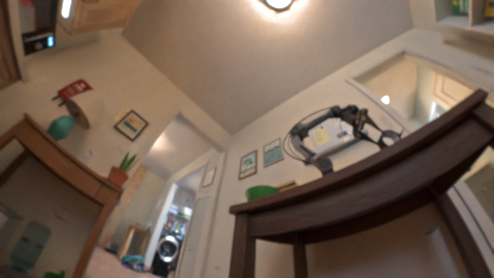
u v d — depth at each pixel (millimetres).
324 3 1020
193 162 2999
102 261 970
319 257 590
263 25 1282
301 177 1038
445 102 917
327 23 1173
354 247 508
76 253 353
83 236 441
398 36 1027
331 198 310
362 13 991
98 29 641
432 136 176
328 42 1326
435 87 1015
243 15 1211
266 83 1785
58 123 417
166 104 1563
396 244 373
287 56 1515
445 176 249
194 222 1565
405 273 264
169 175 3634
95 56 874
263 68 1646
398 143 225
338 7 1017
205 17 1219
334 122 1119
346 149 904
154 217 2680
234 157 1920
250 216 443
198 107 2066
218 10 1169
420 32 770
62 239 323
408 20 836
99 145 775
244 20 1251
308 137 1234
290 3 1077
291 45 1417
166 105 1558
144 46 1390
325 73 1605
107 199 519
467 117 118
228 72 1702
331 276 480
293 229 323
